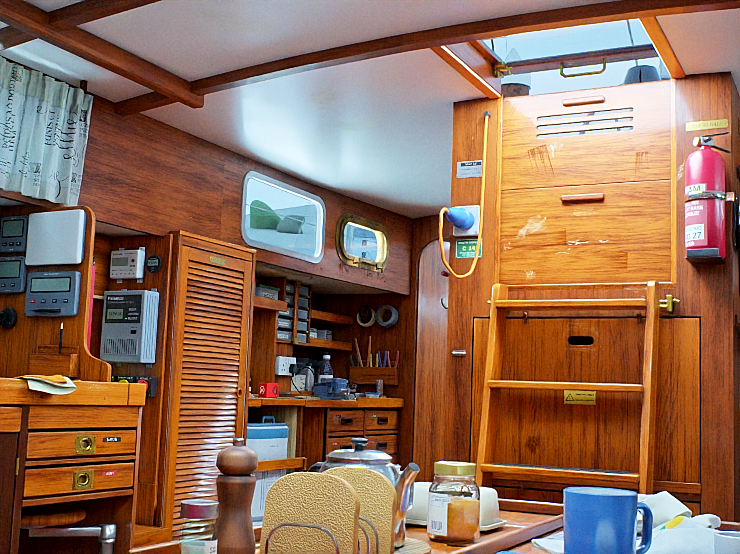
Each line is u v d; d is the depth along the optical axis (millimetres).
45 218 2810
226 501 1077
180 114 3300
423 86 3112
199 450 3448
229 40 2711
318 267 4302
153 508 3234
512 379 3054
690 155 2791
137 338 3258
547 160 3103
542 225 3083
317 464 1265
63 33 2526
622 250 2955
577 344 3240
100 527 2535
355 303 5170
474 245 3170
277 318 4499
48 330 2787
